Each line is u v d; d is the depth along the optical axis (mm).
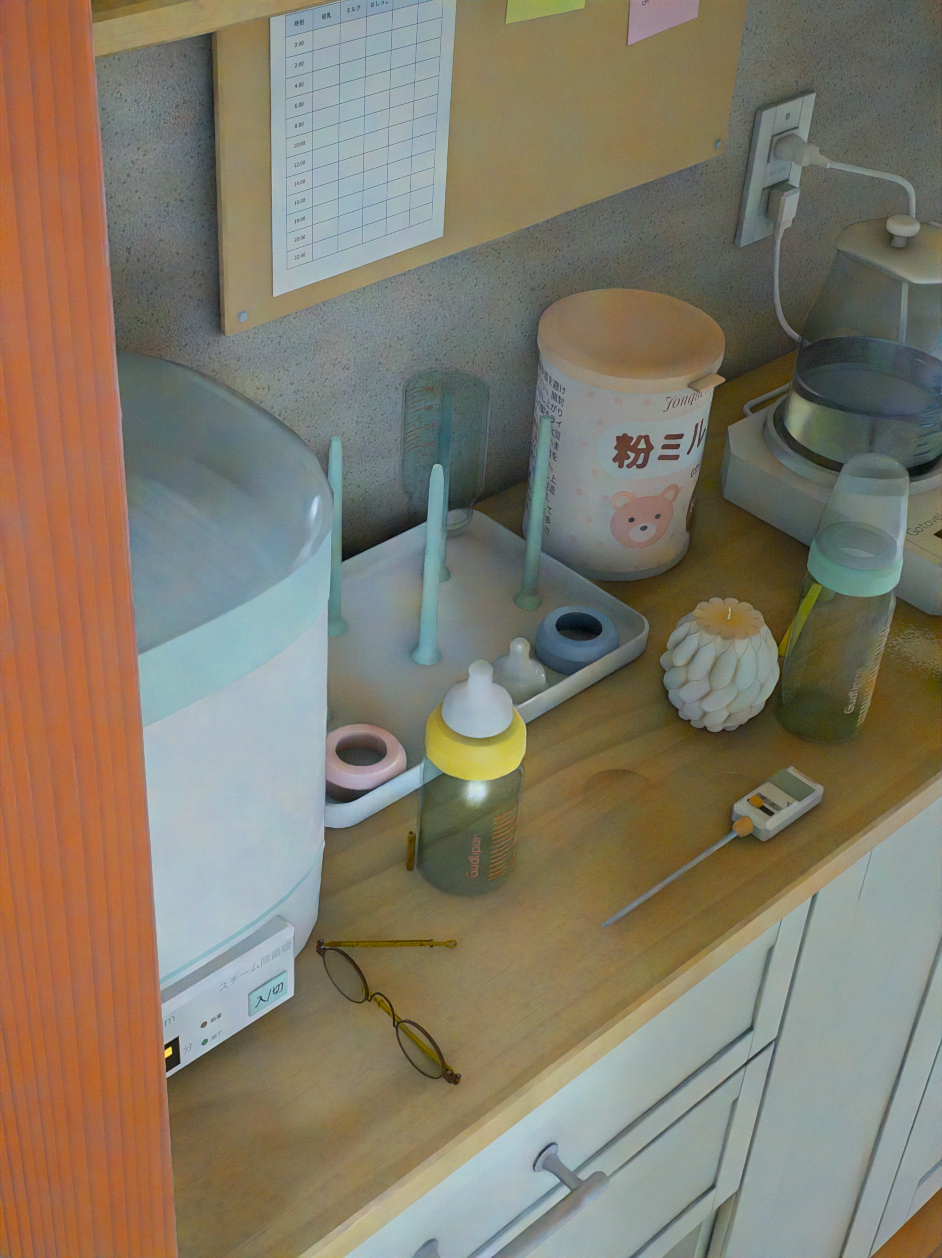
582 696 1215
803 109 1477
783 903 1084
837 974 1260
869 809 1141
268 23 1026
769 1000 1175
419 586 1298
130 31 772
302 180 1101
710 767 1165
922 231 1320
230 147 1050
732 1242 1383
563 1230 1114
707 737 1188
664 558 1329
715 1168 1279
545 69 1209
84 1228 404
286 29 1036
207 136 1065
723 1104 1211
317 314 1204
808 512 1354
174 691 799
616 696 1217
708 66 1332
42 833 329
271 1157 909
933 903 1336
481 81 1171
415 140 1153
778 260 1531
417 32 1109
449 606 1281
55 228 266
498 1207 1034
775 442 1388
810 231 1591
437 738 1001
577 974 1017
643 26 1257
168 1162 416
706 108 1356
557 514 1309
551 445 1284
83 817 335
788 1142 1359
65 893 342
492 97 1186
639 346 1251
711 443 1487
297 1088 944
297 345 1205
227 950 930
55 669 311
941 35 1584
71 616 307
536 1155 1036
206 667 806
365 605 1276
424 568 1187
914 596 1310
